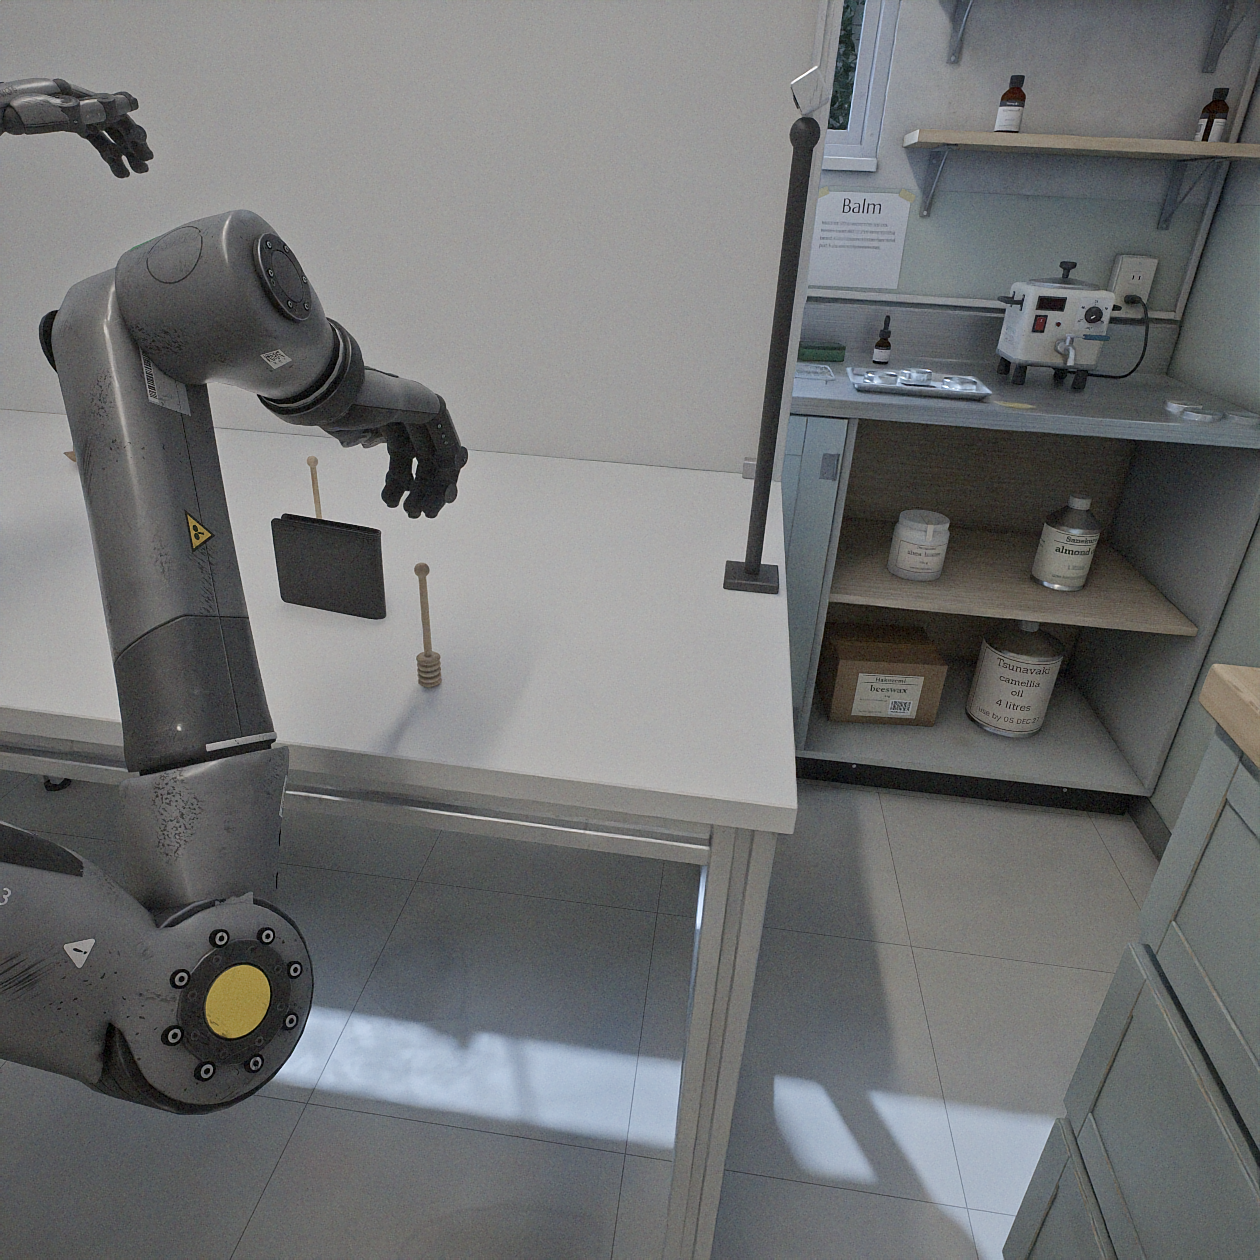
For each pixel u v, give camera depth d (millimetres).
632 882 1655
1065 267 1695
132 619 426
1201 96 1740
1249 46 1697
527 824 679
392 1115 1220
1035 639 1914
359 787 686
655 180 1215
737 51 1137
